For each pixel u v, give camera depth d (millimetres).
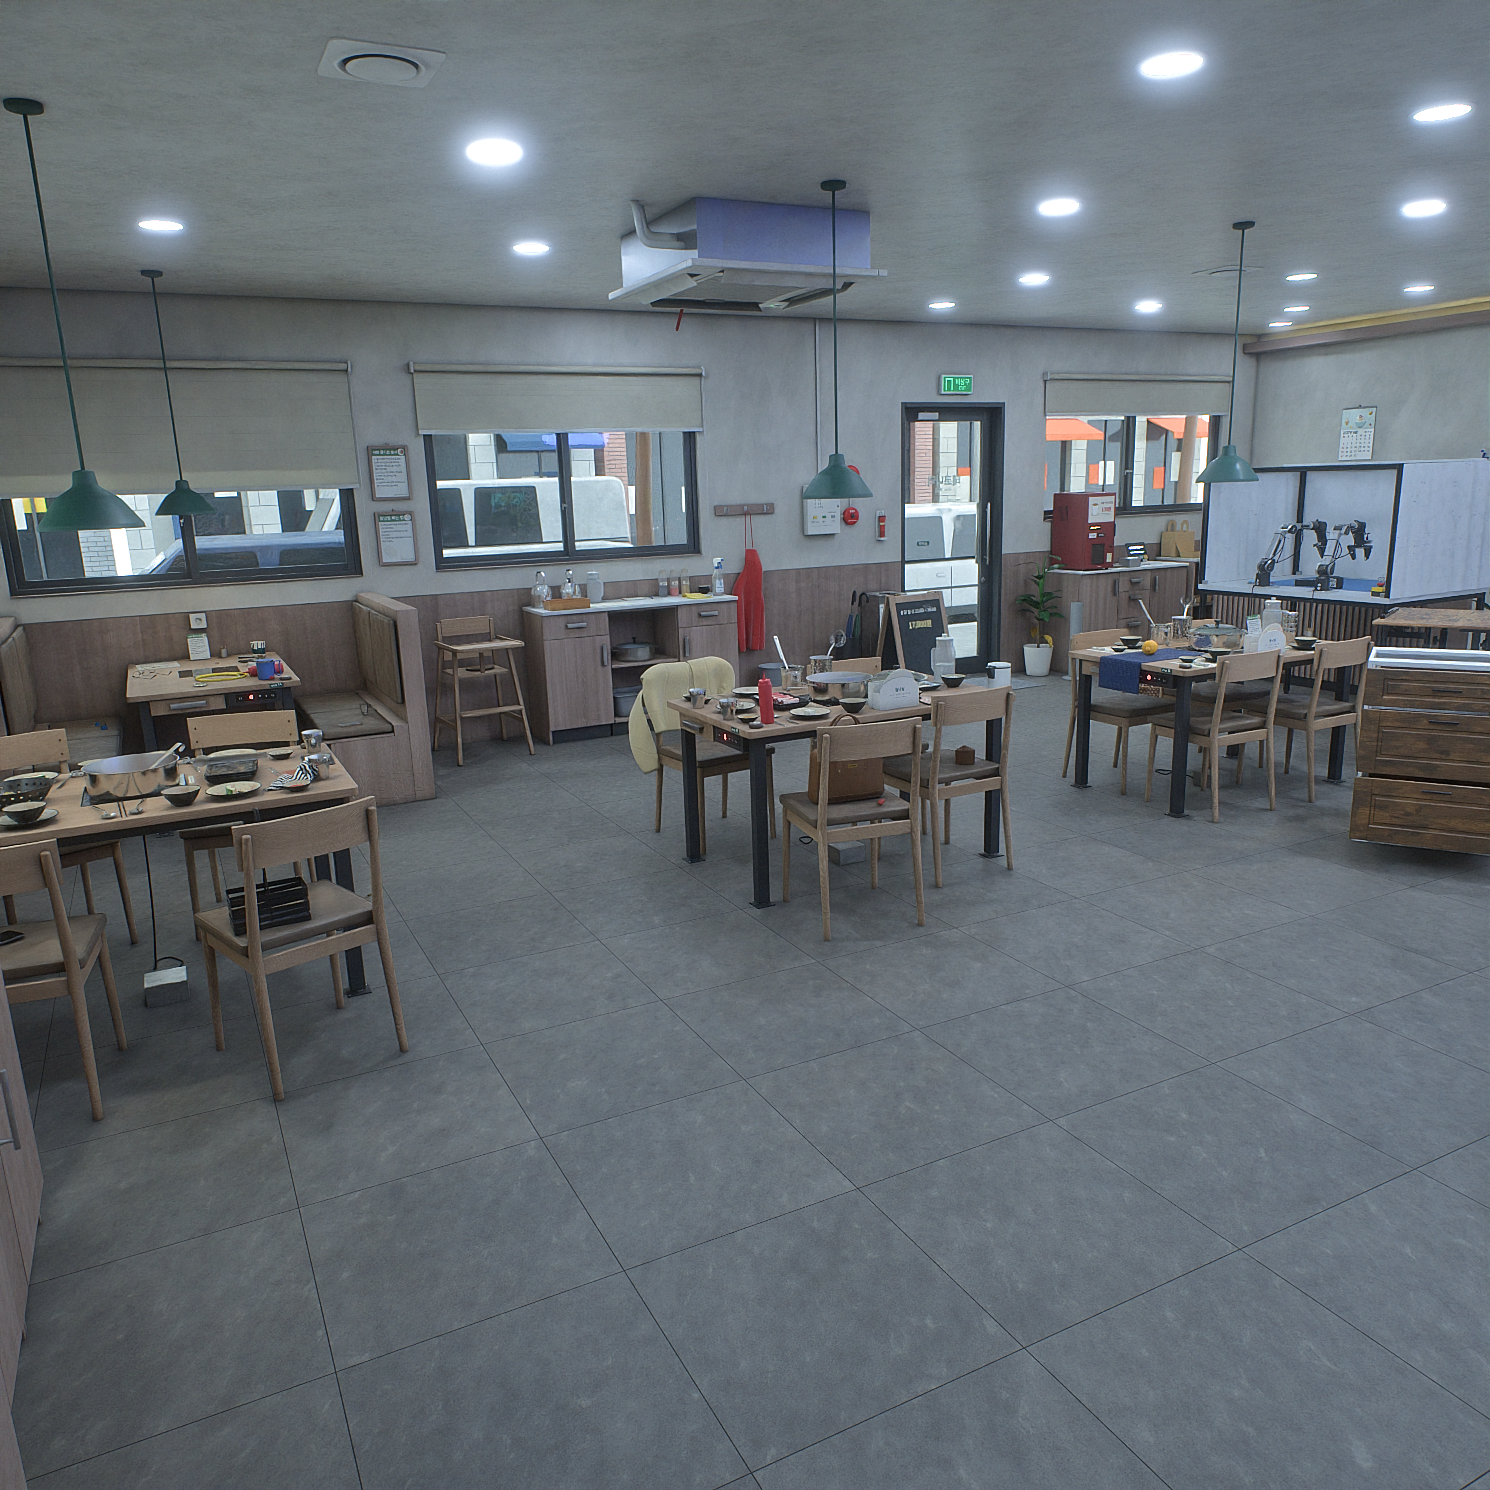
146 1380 2237
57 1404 2184
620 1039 3548
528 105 3483
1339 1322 2287
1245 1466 1966
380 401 7085
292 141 3763
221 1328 2370
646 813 5967
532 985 3953
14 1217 2322
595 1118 3110
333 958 3767
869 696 4748
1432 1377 2143
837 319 8392
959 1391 2146
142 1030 3711
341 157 3960
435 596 7469
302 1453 2055
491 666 7357
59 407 6327
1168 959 3997
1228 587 7701
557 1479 1984
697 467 8145
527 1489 1966
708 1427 2083
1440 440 9032
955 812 5810
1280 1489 1920
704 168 4247
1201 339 10027
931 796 4715
